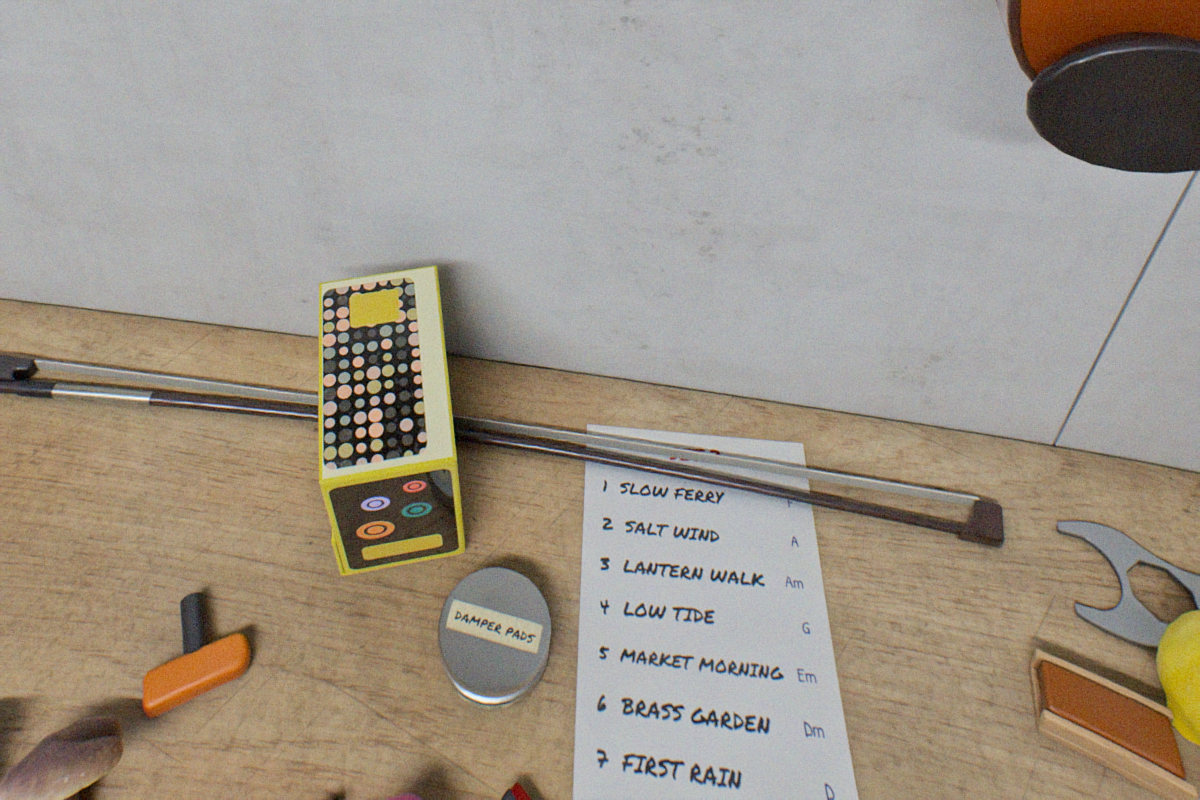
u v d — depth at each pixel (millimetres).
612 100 620
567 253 704
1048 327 674
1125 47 381
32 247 785
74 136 707
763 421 745
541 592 652
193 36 639
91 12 640
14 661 627
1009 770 593
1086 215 616
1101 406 709
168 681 603
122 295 804
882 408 747
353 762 586
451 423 600
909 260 659
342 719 600
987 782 589
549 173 663
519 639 609
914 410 742
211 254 760
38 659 627
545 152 653
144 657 626
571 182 665
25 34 659
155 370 773
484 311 753
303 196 710
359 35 619
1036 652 619
